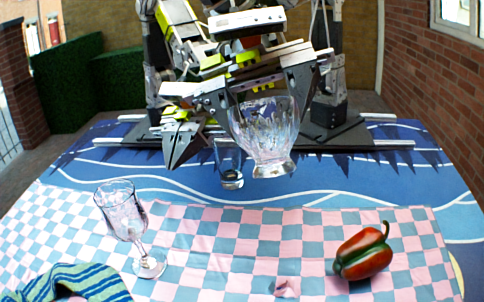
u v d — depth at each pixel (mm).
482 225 383
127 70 2895
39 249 425
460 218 419
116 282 373
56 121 2685
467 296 268
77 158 750
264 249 441
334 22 569
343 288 354
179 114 470
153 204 547
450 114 1478
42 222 498
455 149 1427
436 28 1539
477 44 1072
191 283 387
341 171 610
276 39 355
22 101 2272
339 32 587
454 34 1311
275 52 325
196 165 678
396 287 333
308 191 563
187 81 2906
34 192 600
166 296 364
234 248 448
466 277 301
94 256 428
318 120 730
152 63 681
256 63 329
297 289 365
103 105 3175
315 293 355
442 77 1538
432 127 1762
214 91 336
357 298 333
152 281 389
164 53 694
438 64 1570
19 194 1765
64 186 625
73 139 2605
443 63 1493
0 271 346
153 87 724
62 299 331
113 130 901
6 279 334
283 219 499
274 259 420
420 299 300
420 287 319
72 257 420
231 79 346
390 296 322
